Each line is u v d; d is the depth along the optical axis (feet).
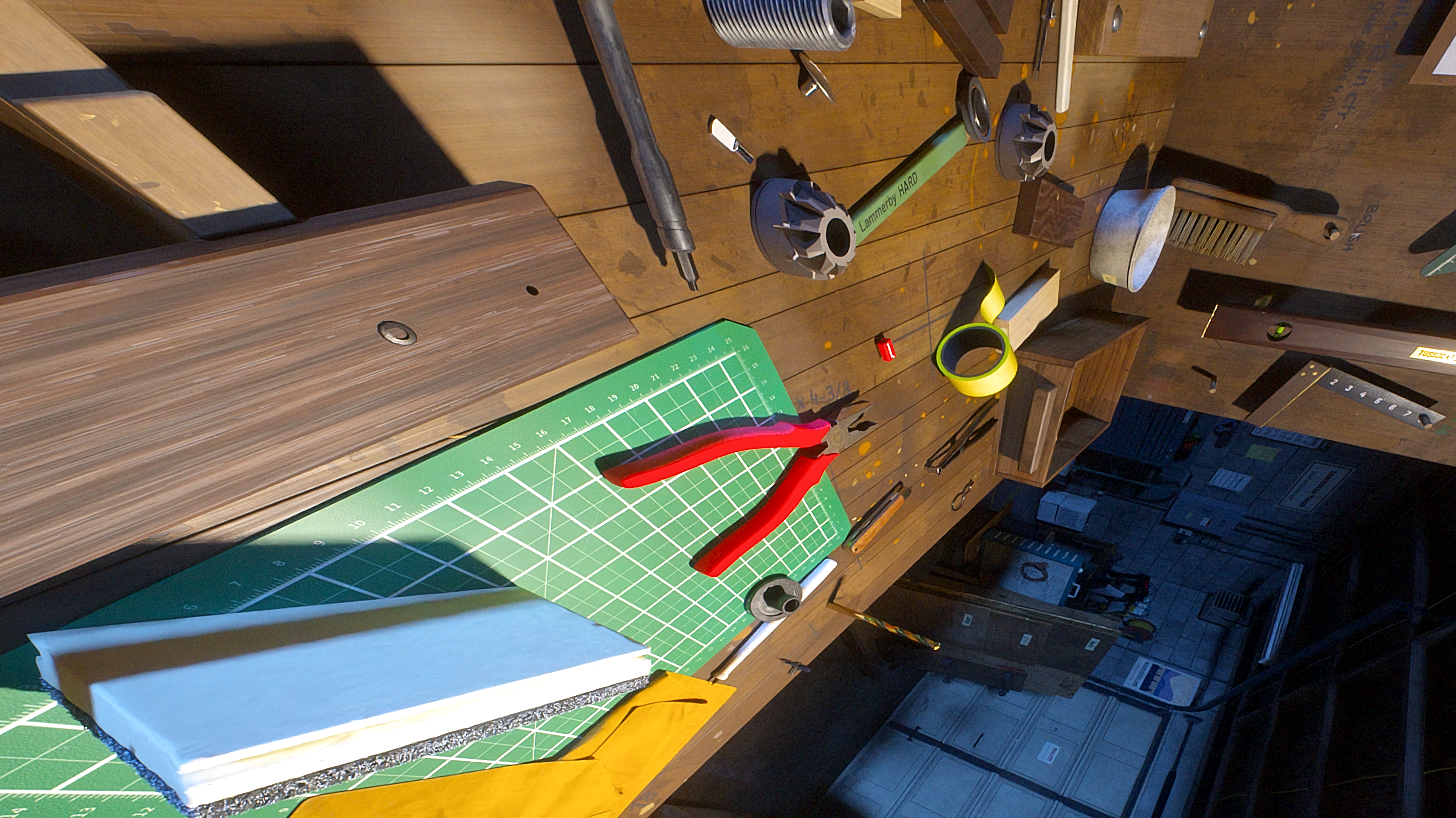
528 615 0.678
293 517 0.528
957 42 0.887
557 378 0.665
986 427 1.944
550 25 0.502
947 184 1.095
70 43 0.285
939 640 8.650
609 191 0.610
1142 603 16.460
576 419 0.704
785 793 9.831
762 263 0.826
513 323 0.479
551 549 0.770
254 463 0.391
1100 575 15.909
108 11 0.336
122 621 0.466
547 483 0.716
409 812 0.792
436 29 0.448
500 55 0.485
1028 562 7.740
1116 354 2.471
